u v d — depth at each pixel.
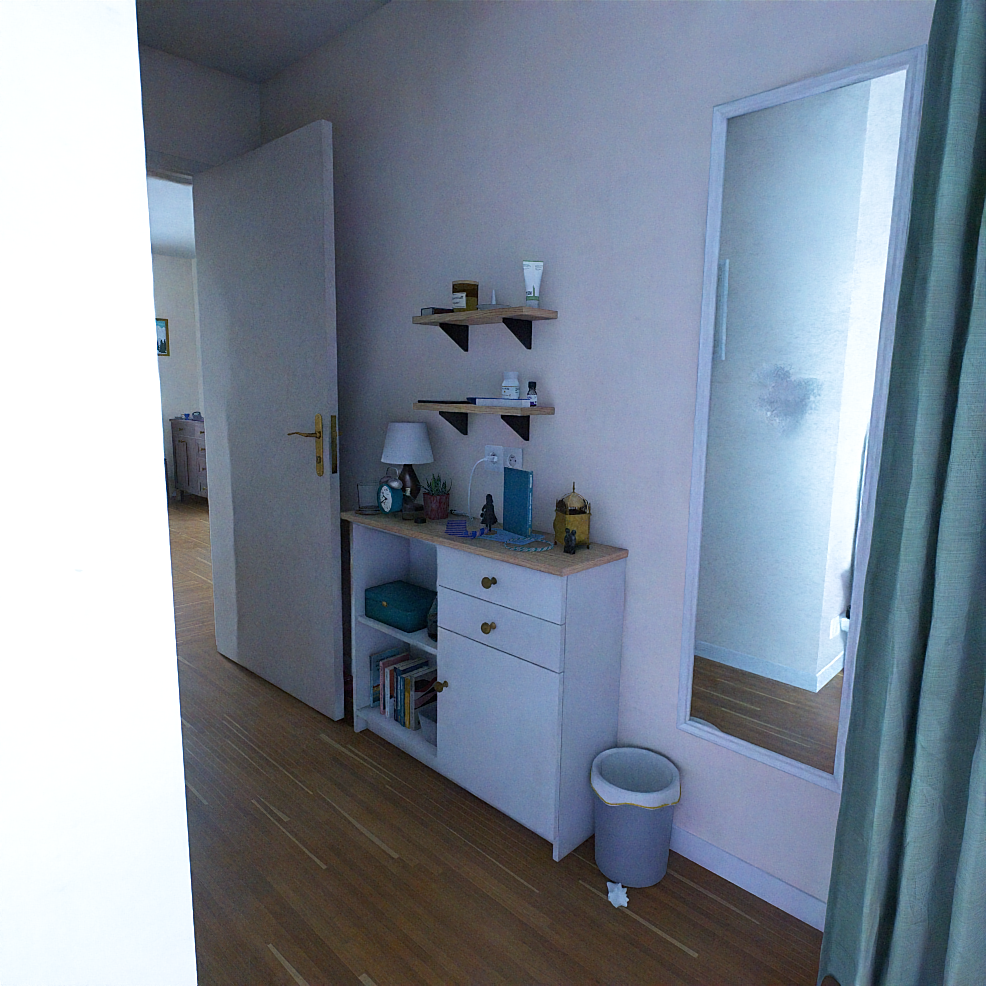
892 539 1.194
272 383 2.483
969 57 0.947
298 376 2.360
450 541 1.866
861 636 1.208
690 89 1.557
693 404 1.633
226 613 2.952
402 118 2.268
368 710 2.361
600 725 1.814
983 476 1.025
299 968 1.418
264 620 2.723
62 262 0.700
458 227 2.135
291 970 1.413
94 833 0.793
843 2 1.322
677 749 1.767
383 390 2.500
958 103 0.957
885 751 1.122
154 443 0.787
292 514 2.487
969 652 1.116
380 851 1.777
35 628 0.724
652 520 1.748
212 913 1.561
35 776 0.741
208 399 2.847
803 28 1.377
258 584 2.724
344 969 1.417
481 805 1.979
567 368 1.890
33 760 0.738
